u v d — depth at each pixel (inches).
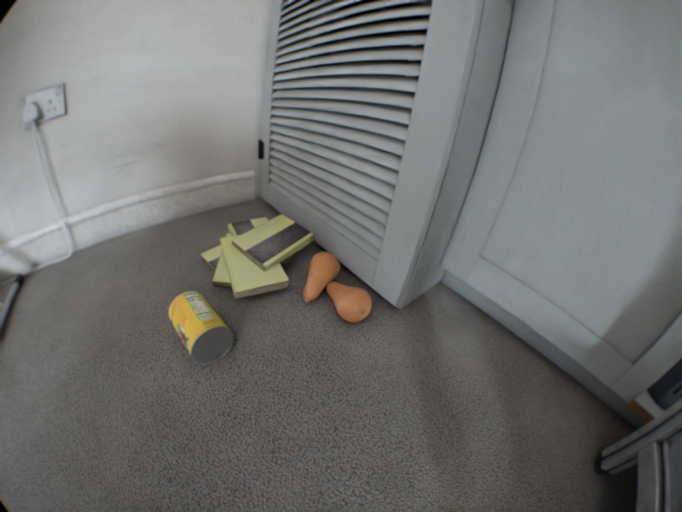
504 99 12.05
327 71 16.13
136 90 15.69
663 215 6.55
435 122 11.57
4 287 9.44
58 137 11.41
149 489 5.96
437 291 22.42
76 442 5.63
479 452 10.37
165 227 24.68
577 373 14.24
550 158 11.51
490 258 17.11
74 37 7.05
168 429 8.91
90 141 14.63
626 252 9.04
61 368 8.30
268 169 28.72
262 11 18.93
